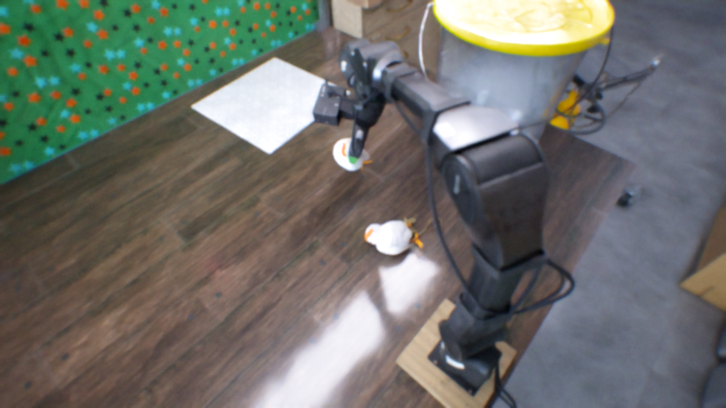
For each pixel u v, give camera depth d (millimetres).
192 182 918
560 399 1424
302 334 682
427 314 706
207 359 654
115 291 735
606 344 1555
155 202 877
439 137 365
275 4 1231
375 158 972
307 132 1037
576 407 1407
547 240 812
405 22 1925
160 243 806
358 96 596
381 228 765
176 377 635
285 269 766
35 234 820
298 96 1135
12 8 771
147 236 817
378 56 503
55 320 698
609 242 1874
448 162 362
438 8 674
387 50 522
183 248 798
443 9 665
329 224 838
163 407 607
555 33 641
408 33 1997
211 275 757
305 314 706
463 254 790
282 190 902
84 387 625
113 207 868
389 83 475
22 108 869
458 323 496
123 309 711
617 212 1994
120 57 968
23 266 769
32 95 870
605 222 1953
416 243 807
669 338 1572
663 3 3608
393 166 954
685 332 1588
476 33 615
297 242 808
